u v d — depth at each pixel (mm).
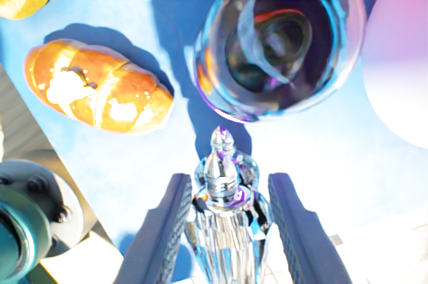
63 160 237
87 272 365
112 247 348
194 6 189
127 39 201
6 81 299
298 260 74
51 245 289
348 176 211
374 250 547
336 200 218
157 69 205
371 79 179
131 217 246
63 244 298
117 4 195
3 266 215
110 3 195
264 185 222
